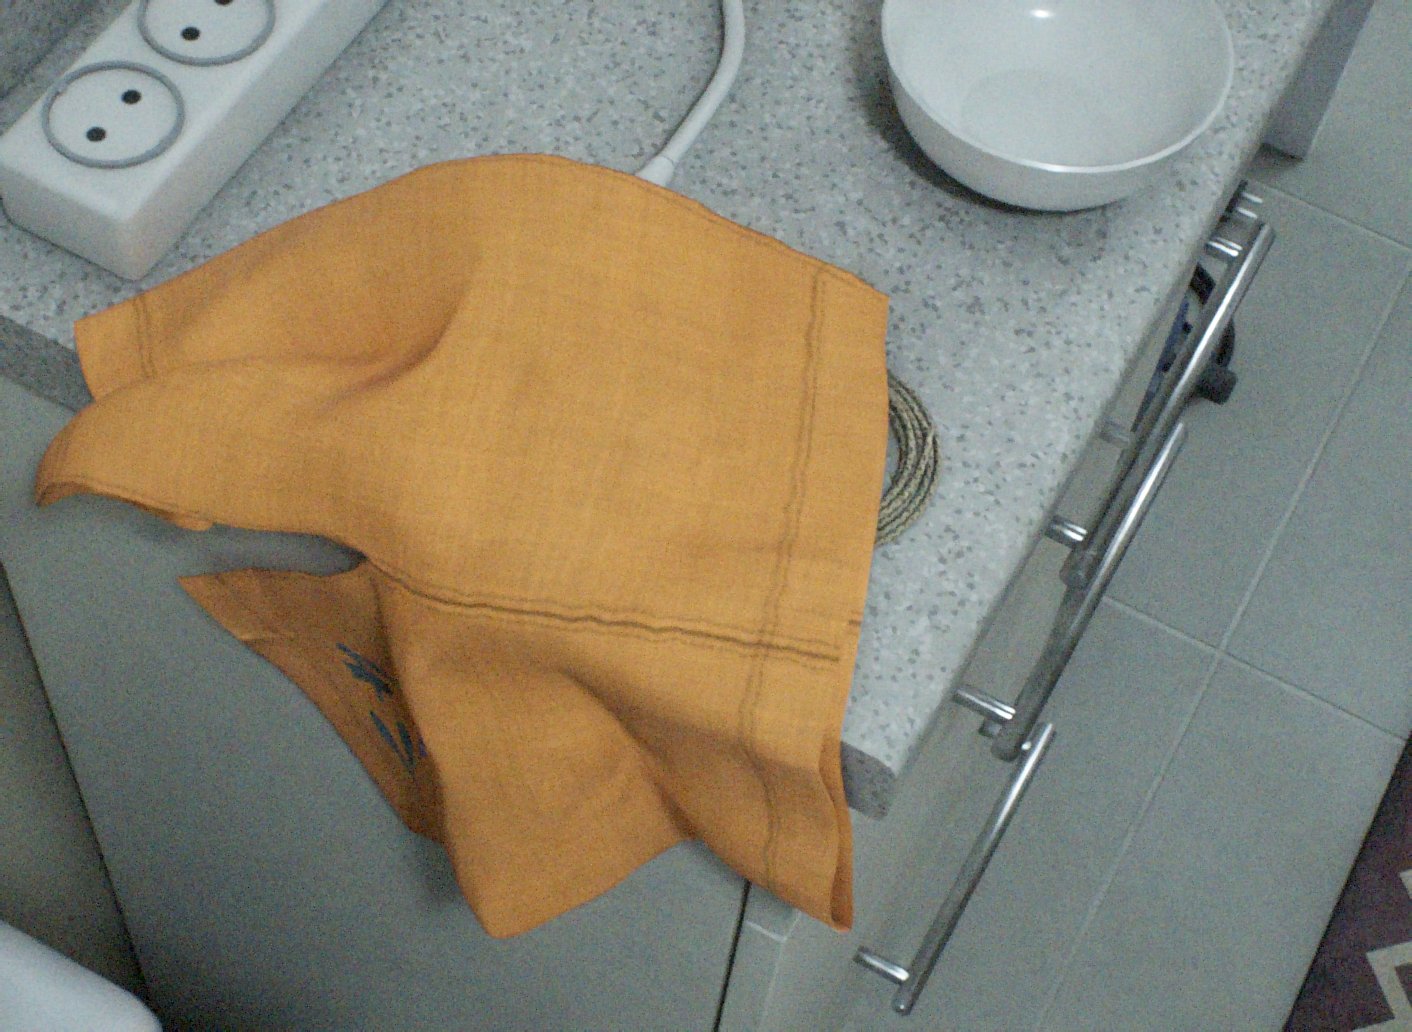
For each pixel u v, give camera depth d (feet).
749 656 2.348
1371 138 6.802
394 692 2.815
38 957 2.500
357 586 2.575
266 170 2.657
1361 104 6.870
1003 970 5.369
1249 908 5.495
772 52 2.809
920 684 2.372
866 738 2.335
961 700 3.328
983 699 3.322
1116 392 2.635
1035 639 4.789
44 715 3.658
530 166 2.519
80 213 2.486
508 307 2.410
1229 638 5.883
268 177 2.652
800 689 2.335
